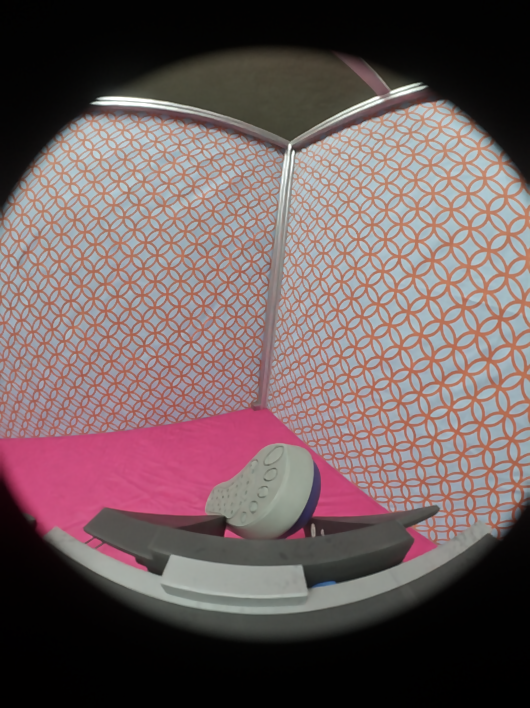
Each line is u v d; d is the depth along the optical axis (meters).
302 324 0.596
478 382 0.219
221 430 0.641
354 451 0.455
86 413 0.434
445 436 0.264
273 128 0.948
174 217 0.437
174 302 0.522
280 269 0.642
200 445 0.555
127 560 0.167
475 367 0.225
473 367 0.228
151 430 0.564
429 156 0.201
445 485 0.242
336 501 0.398
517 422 0.147
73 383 0.395
